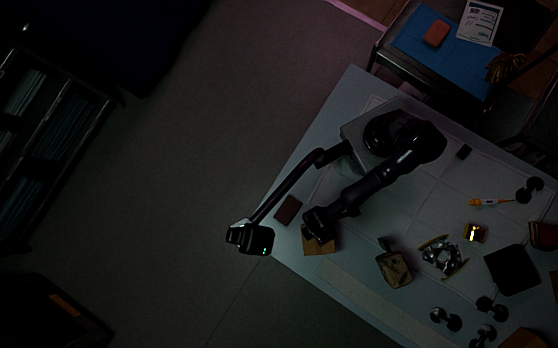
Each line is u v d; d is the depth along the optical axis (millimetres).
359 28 2315
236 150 2337
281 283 2232
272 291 2234
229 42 2407
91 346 2046
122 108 2453
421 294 1326
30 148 2028
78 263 2393
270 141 2317
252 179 2309
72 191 2442
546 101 1297
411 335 1317
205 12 2445
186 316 2281
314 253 1280
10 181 2117
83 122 2259
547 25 1321
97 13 1588
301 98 2318
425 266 1332
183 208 2344
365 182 829
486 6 1388
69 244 2412
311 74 2325
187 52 2435
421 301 1324
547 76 2160
